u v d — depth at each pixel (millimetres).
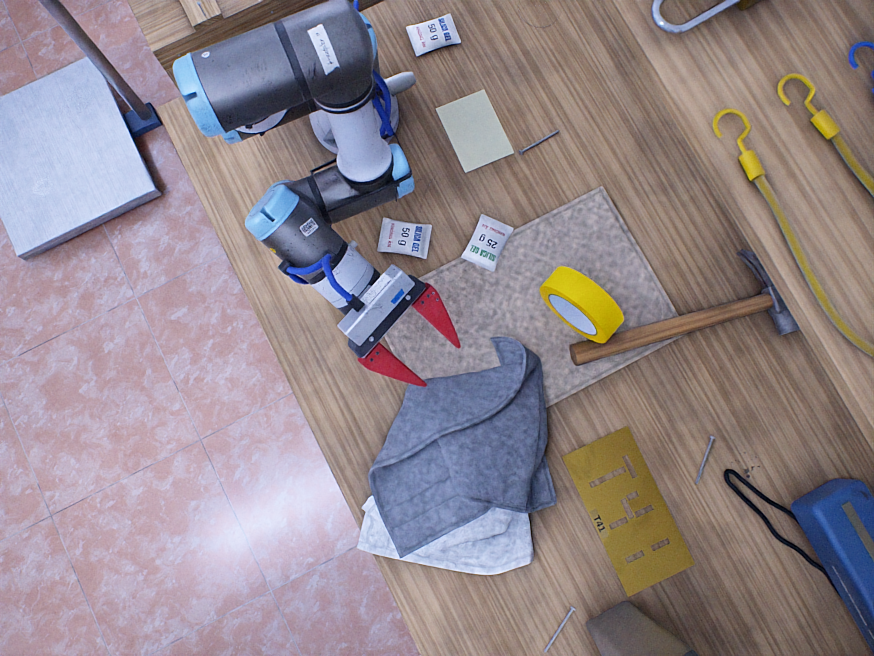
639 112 1062
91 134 1830
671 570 955
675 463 978
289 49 638
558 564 956
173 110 1062
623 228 1029
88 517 1742
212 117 646
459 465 909
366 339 833
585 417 989
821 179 583
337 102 701
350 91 692
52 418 1781
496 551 932
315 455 1768
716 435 985
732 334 1008
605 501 969
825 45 603
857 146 588
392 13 1088
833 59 601
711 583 953
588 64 1075
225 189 1042
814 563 951
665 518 966
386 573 954
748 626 944
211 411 1785
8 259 1848
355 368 999
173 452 1768
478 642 940
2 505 1746
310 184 840
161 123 1885
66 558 1726
